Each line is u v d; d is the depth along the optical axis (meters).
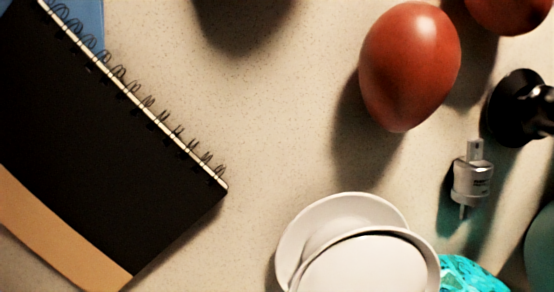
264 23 0.186
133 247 0.200
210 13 0.180
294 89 0.199
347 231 0.175
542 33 0.213
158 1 0.173
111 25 0.173
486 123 0.226
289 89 0.199
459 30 0.203
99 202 0.187
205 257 0.224
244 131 0.202
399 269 0.163
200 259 0.224
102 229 0.193
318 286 0.163
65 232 0.190
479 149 0.213
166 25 0.178
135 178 0.186
